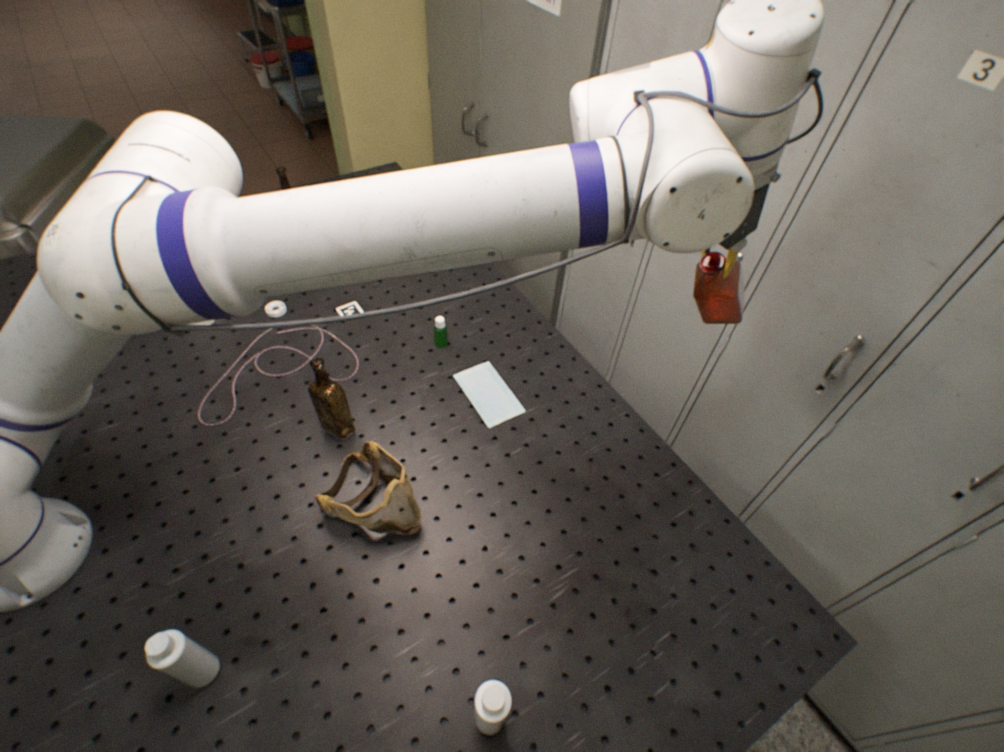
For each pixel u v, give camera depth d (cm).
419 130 217.9
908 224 87.9
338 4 172.5
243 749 79.6
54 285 48.9
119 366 125.3
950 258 84.8
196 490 106.0
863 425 109.0
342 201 48.6
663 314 145.8
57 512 94.5
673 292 139.3
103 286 48.8
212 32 497.4
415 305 51.9
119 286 48.9
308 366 128.1
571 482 111.3
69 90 406.4
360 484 108.6
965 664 111.2
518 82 158.6
